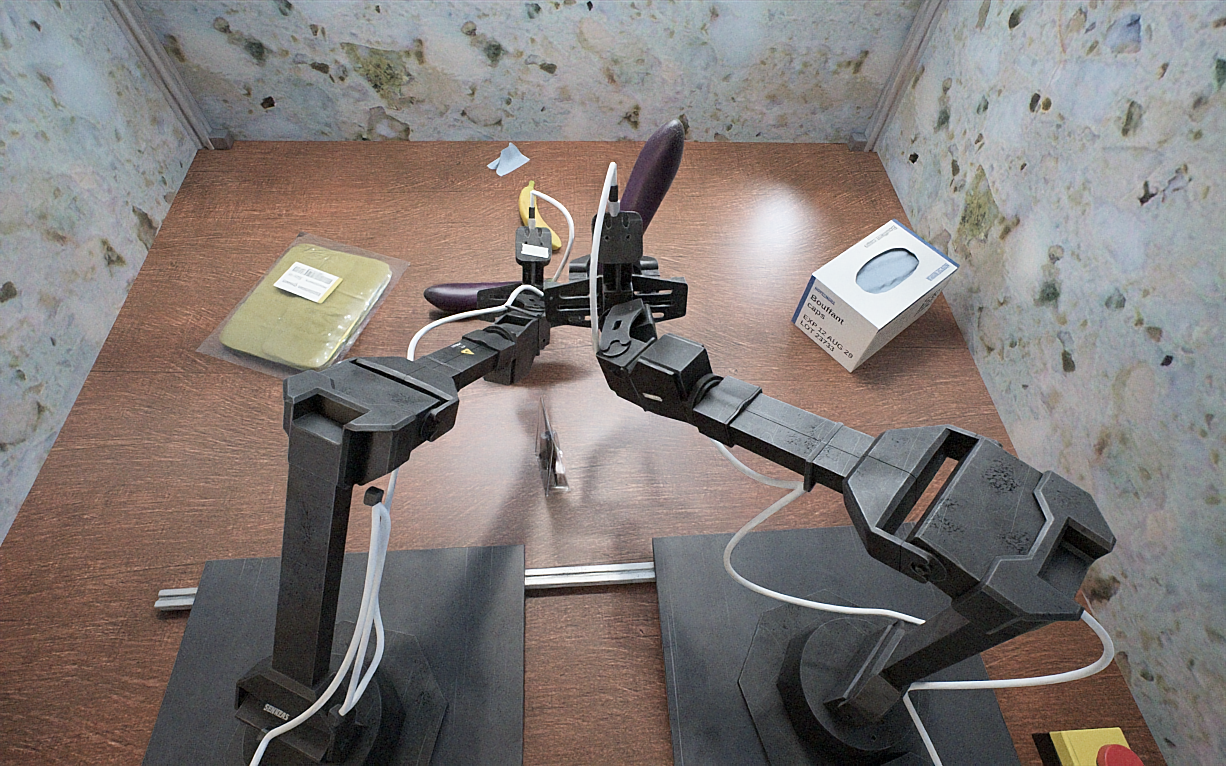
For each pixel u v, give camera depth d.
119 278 0.954
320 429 0.427
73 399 0.861
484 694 0.671
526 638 0.729
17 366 0.779
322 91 1.119
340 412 0.437
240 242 1.045
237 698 0.529
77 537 0.762
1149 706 0.715
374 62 1.082
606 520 0.816
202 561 0.755
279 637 0.495
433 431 0.480
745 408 0.469
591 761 0.665
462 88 1.135
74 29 0.892
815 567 0.771
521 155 1.204
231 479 0.814
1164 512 0.687
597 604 0.756
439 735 0.647
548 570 0.755
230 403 0.876
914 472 0.380
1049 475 0.359
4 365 0.763
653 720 0.690
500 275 1.039
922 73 1.118
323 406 0.440
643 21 1.057
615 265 0.583
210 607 0.702
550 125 1.215
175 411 0.864
